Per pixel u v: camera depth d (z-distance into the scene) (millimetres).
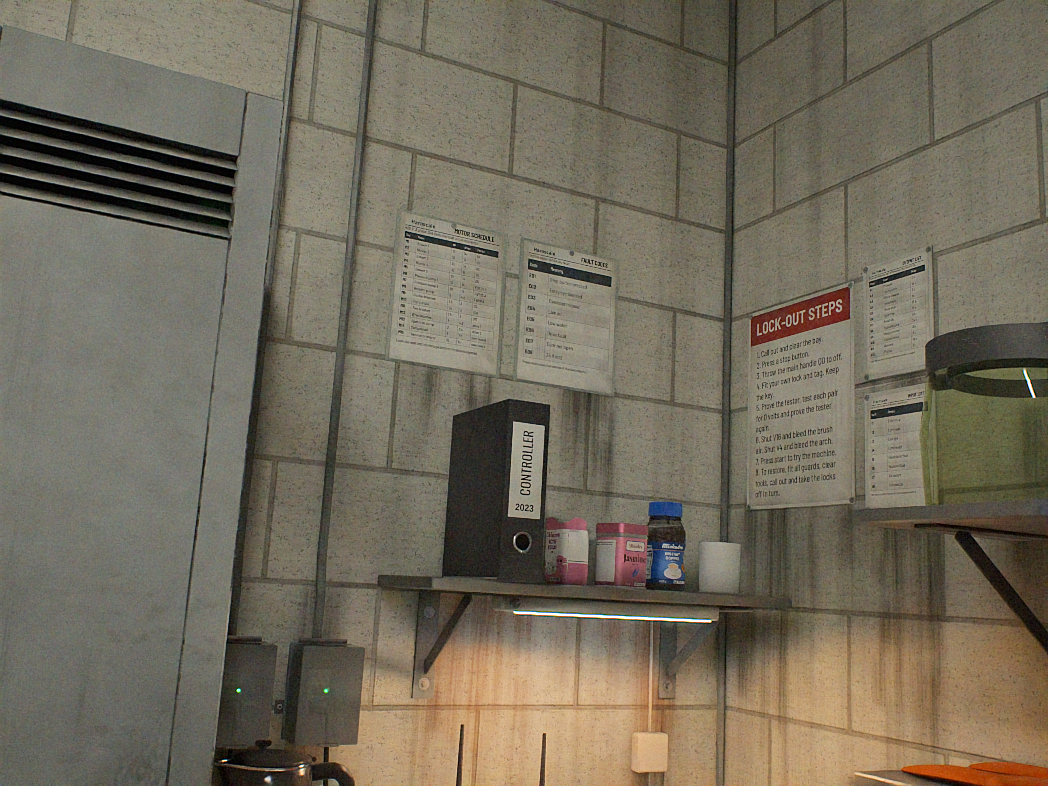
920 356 1723
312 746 1667
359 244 1835
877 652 1723
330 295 1795
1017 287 1578
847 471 1835
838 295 1918
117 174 1193
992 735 1510
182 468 1172
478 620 1836
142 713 1115
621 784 1923
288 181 1790
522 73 2056
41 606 1084
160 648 1133
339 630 1716
